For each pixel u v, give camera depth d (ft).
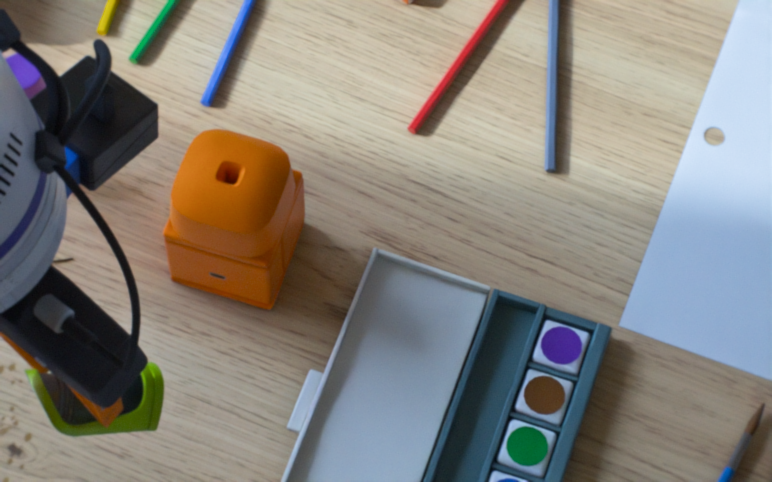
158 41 4.268
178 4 4.312
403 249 4.052
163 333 3.958
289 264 4.032
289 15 4.305
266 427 3.871
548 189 4.122
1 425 3.860
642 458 3.856
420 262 4.040
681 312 3.997
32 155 2.407
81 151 2.692
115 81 2.767
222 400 3.895
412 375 3.896
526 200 4.109
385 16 4.308
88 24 4.285
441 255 4.048
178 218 3.769
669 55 4.276
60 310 2.664
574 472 3.840
